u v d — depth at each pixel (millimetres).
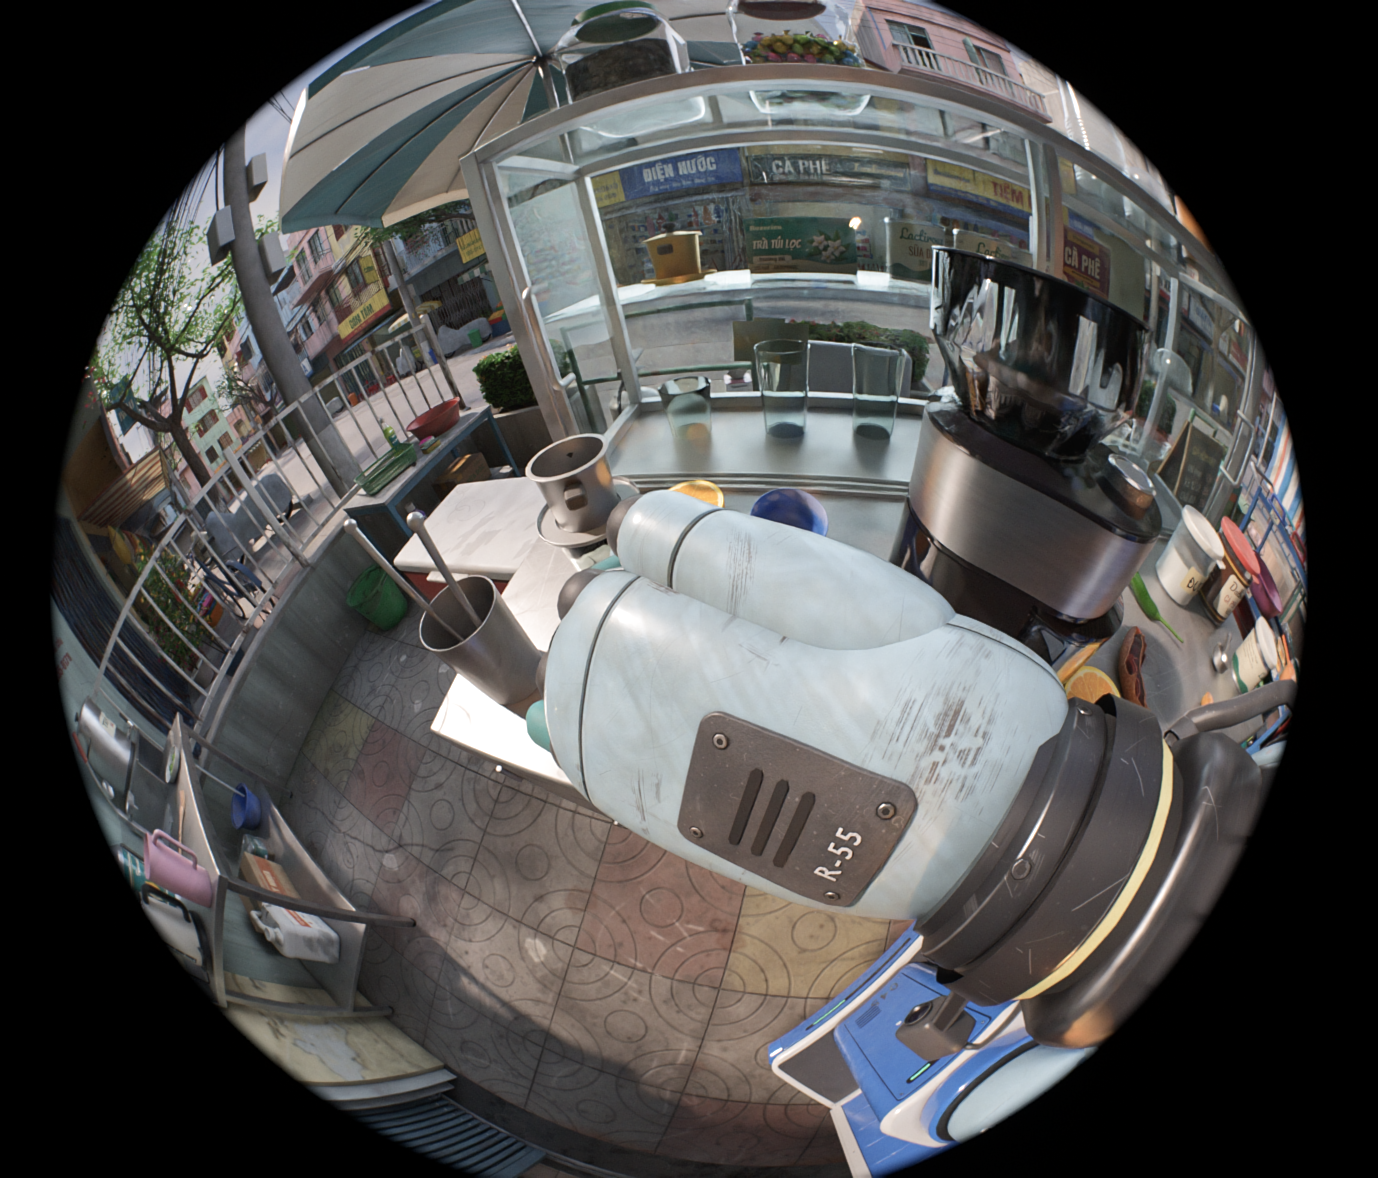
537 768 262
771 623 68
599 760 82
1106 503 98
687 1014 529
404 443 1587
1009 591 154
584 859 870
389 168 614
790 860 56
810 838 53
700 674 68
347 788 1045
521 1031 472
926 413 167
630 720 75
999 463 126
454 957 632
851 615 60
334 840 876
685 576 76
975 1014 142
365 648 1575
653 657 73
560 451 309
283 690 1142
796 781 56
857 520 382
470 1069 313
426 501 2078
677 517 80
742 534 74
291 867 593
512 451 2389
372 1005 398
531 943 692
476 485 854
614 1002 565
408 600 1760
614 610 81
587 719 82
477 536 696
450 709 308
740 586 70
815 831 53
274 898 293
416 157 667
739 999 545
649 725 72
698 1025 501
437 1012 465
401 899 753
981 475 137
